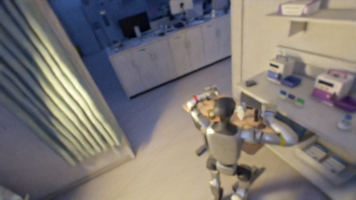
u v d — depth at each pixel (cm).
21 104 135.8
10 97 127.8
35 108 134.2
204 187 179.4
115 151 213.9
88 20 748.4
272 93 144.9
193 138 237.1
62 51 127.0
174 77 377.1
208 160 127.7
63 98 147.9
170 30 347.2
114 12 774.3
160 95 349.5
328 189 127.4
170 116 287.3
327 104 121.6
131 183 201.9
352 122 106.0
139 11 809.9
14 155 164.7
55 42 121.8
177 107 303.4
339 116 111.6
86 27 717.1
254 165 177.8
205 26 348.9
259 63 199.7
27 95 126.2
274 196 158.6
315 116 115.8
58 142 166.9
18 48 112.1
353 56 118.0
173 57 352.6
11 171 171.0
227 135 91.5
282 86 149.5
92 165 209.5
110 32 779.6
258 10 172.0
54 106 139.6
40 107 134.3
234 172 112.8
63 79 131.5
